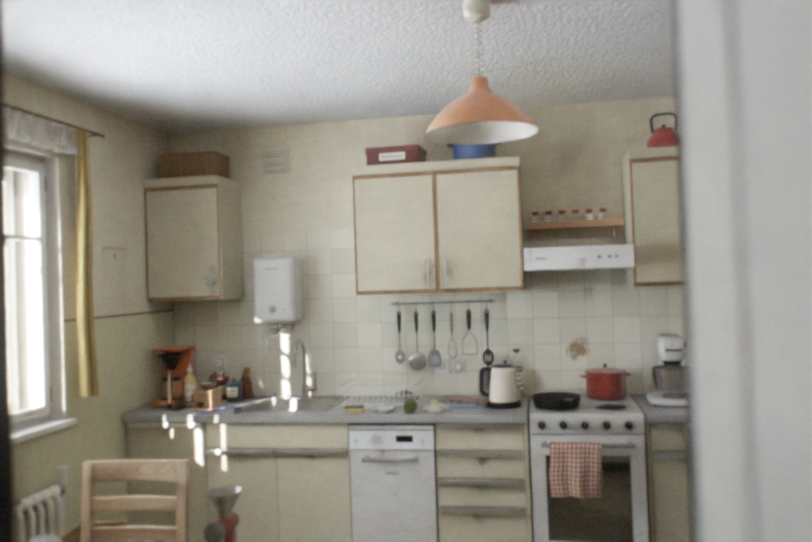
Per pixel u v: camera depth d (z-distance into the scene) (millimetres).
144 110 3967
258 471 3851
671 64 3427
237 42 2905
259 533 3846
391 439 3711
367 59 3187
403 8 2601
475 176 3919
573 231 4150
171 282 4221
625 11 2707
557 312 4152
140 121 4226
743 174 460
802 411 379
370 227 4017
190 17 2617
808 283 365
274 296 4252
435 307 4275
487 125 2701
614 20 2800
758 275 439
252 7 2543
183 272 4209
